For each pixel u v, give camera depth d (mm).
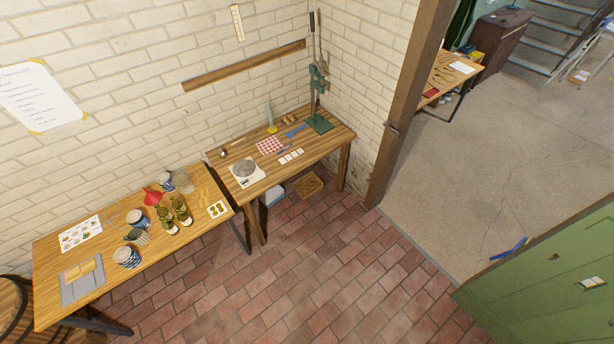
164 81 1384
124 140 1448
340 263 2092
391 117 1567
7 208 1301
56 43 1041
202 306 1911
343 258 2119
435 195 2490
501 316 1562
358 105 1780
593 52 4189
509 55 3600
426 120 3198
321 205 2446
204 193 1660
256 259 2129
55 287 1312
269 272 2058
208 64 1471
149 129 1497
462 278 1998
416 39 1189
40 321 1215
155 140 1564
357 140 2005
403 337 1763
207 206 1603
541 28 3668
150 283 2022
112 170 1516
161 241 1460
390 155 1807
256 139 1870
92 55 1134
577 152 2808
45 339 1436
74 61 1110
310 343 1752
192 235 1480
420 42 1180
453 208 2395
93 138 1345
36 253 1430
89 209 1578
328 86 1967
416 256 2116
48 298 1279
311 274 2041
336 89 1903
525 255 1222
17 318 1302
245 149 1845
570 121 3132
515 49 3822
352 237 2234
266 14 1499
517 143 2913
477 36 3226
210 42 1403
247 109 1845
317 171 2713
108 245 1452
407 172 2678
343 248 2173
